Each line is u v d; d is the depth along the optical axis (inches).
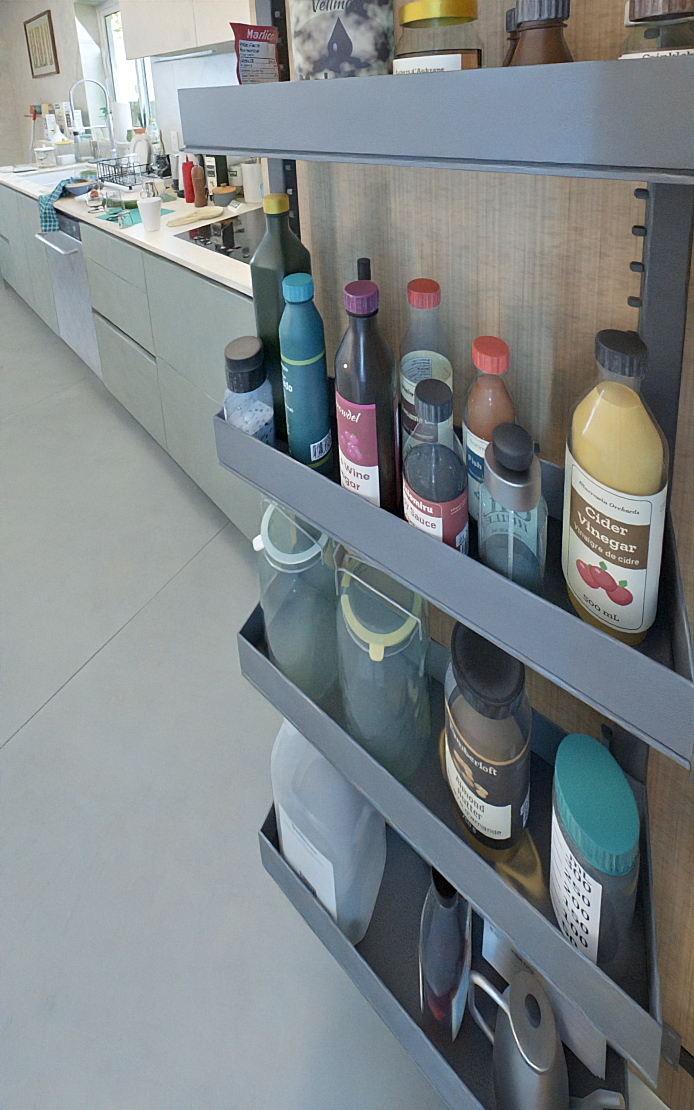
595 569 12.25
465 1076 18.28
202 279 44.79
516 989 17.65
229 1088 22.64
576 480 12.49
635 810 13.45
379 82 11.97
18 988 25.47
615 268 15.73
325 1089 22.51
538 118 9.89
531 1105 16.32
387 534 14.55
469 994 18.52
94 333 72.40
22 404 75.18
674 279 13.01
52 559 49.36
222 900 27.94
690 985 18.56
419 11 11.70
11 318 105.77
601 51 14.90
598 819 13.32
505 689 15.21
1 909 28.00
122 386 66.97
